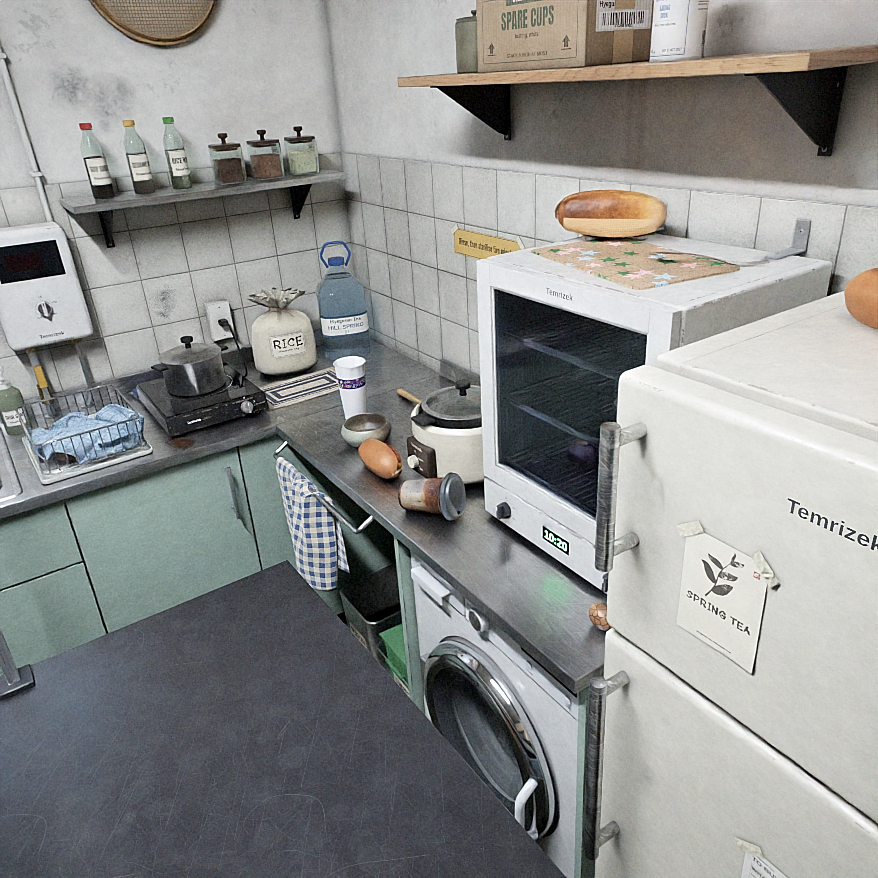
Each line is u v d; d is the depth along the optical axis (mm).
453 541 1534
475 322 2143
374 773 1203
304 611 1575
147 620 1581
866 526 649
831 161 1194
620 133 1522
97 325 2284
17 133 2021
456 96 1679
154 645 1510
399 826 1118
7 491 1840
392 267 2456
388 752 1238
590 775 1040
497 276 1326
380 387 2311
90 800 1196
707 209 1394
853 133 1156
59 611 1969
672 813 1008
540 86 1671
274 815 1148
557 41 1307
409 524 1601
